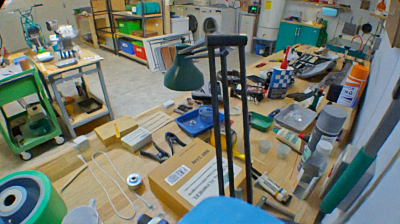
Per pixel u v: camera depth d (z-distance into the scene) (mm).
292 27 3895
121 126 735
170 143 693
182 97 1015
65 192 529
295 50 1887
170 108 922
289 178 598
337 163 311
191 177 507
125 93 2958
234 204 102
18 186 406
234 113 900
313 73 1185
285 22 3946
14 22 4916
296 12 3935
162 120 833
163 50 3606
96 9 4627
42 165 605
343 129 674
